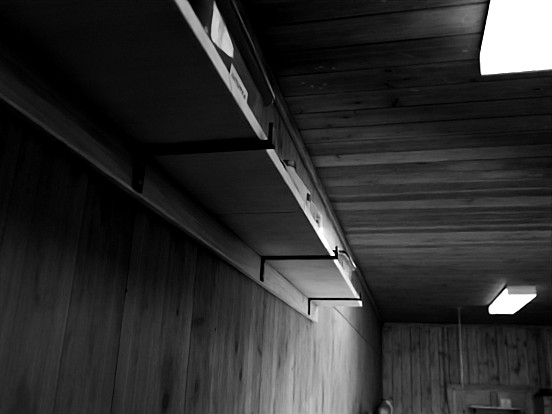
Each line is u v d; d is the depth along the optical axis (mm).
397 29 1489
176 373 996
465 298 5693
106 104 710
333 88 1801
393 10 1415
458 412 10814
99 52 597
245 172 918
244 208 1107
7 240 587
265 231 1267
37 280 632
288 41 1565
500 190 2628
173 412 979
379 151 2260
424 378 7685
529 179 2479
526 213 2943
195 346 1088
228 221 1202
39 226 638
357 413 4191
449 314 6917
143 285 884
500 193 2667
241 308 1392
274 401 1697
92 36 569
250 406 1444
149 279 905
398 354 7860
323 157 2346
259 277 1491
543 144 2127
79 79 653
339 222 3260
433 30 1486
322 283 1875
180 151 828
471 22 1446
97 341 750
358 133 2109
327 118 2004
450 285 5033
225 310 1270
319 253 1453
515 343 7543
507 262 4056
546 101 1816
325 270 1663
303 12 1439
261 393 1552
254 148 805
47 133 638
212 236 1143
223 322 1255
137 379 856
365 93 1820
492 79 1703
